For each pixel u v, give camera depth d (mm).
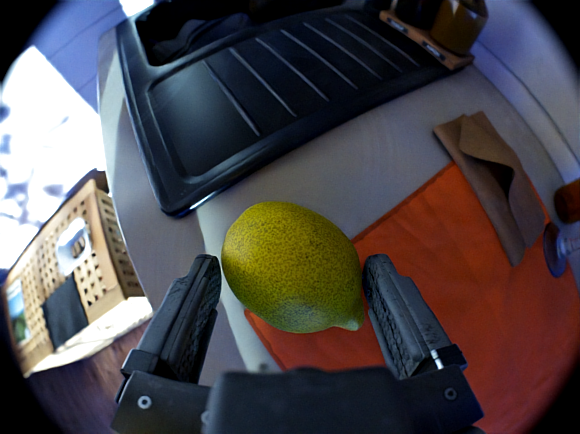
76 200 626
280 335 162
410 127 215
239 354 158
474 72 257
